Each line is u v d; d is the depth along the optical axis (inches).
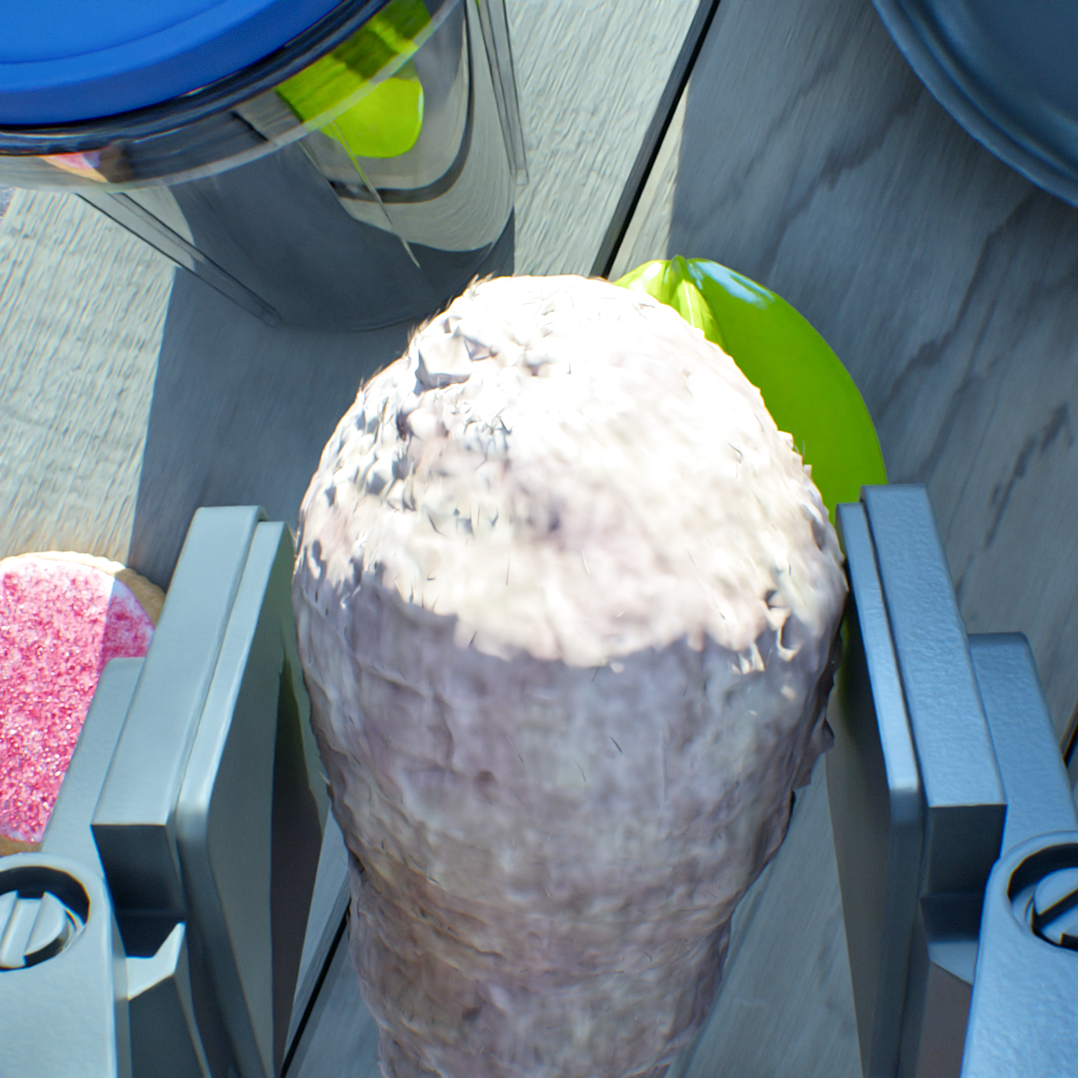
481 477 4.69
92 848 4.80
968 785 4.33
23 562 18.01
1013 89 17.87
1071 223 18.09
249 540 5.49
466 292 5.25
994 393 18.06
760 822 5.17
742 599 4.76
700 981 5.77
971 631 17.97
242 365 18.44
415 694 4.76
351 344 18.40
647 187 18.41
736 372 5.20
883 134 18.22
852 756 5.29
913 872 4.47
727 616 4.71
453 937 5.37
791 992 17.90
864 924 5.02
